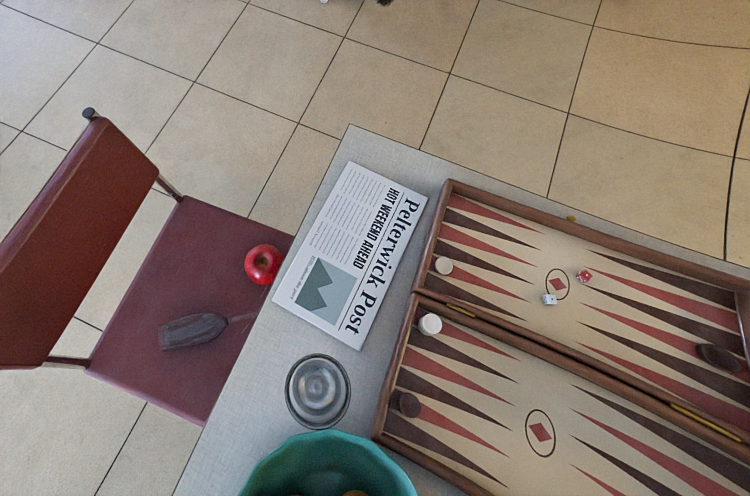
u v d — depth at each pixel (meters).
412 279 0.682
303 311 0.655
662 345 0.641
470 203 0.726
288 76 1.751
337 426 0.600
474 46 1.810
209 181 1.557
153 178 0.871
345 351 0.639
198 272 0.946
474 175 0.756
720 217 1.503
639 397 0.593
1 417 1.270
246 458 0.586
